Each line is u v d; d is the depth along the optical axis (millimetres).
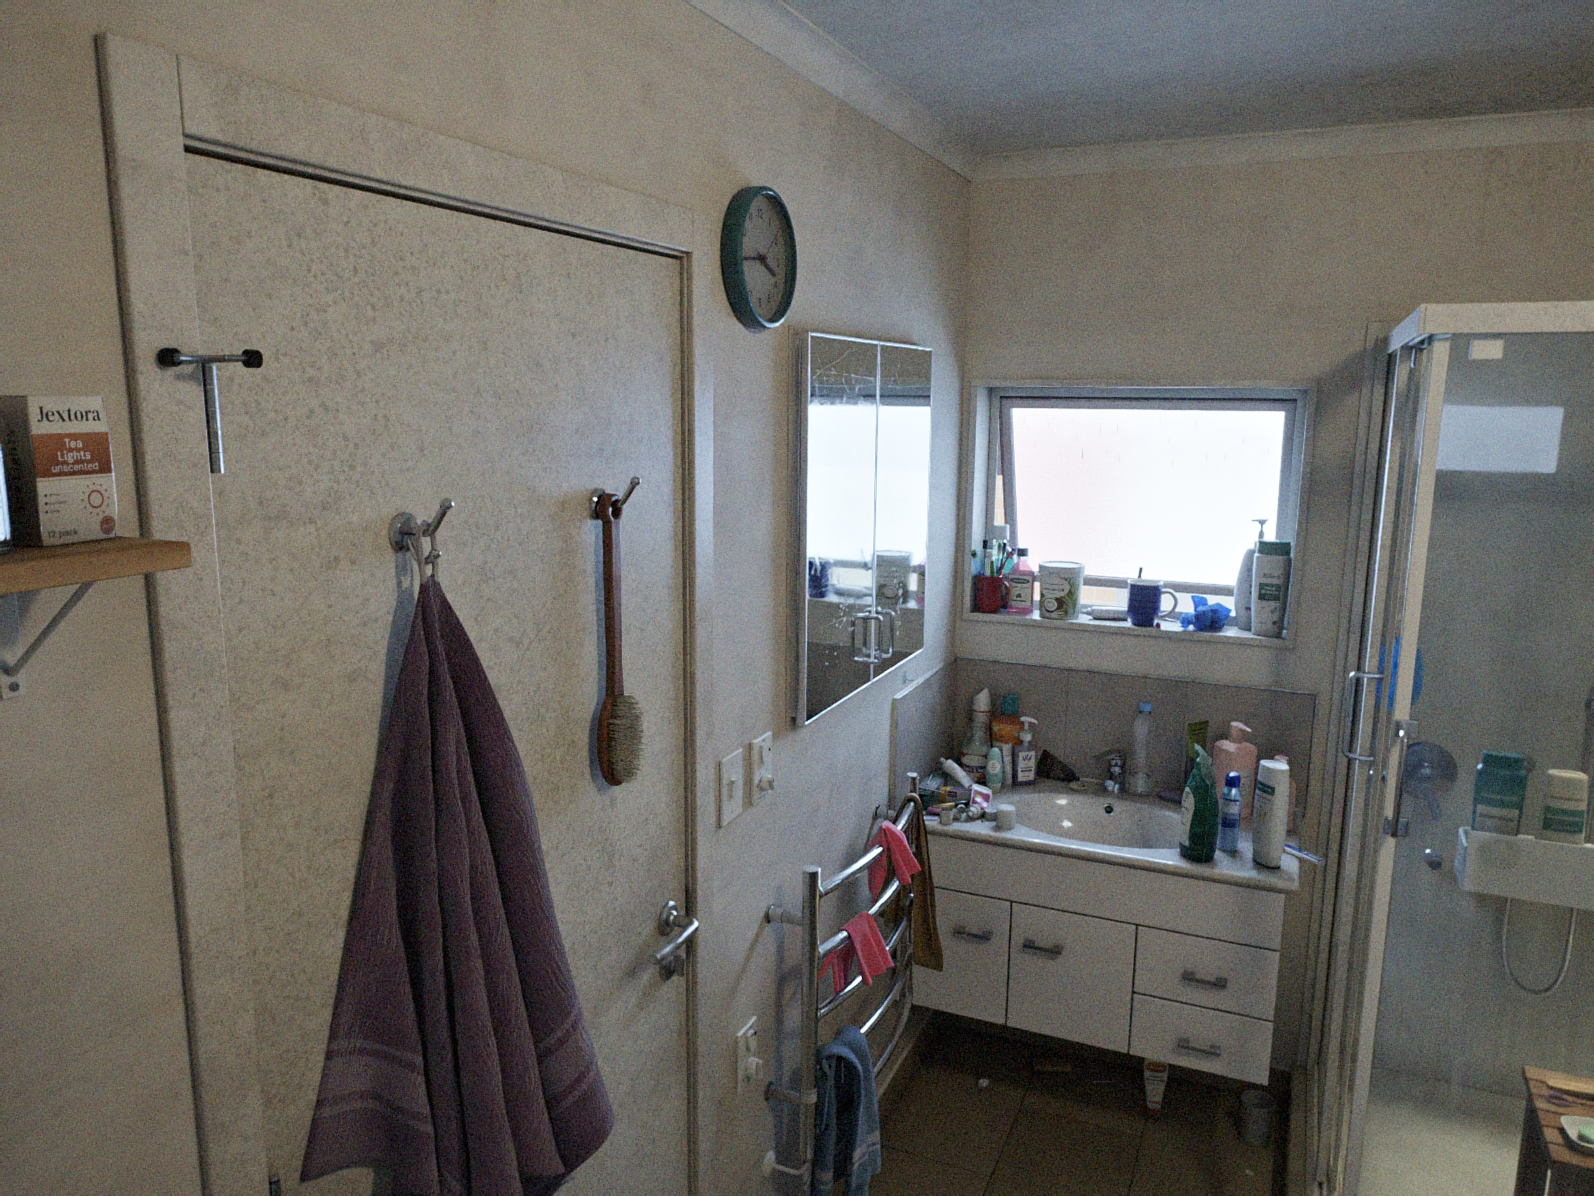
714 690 1863
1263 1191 2654
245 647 1028
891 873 2587
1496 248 2505
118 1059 942
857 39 1951
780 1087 2196
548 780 1469
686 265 1670
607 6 1442
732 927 1999
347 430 1116
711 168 1716
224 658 990
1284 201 2657
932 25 1873
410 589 1213
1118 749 2963
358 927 1168
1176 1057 2593
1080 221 2847
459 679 1237
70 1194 913
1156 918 2561
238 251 988
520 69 1300
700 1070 1903
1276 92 2264
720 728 1894
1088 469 3153
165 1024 980
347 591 1133
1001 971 2735
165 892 969
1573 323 1689
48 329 842
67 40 838
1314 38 1923
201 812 981
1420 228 2556
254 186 997
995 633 3106
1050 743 3083
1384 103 2340
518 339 1342
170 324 918
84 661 888
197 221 950
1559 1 1734
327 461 1096
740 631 1933
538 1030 1264
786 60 1902
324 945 1143
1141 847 2844
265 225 1011
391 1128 1216
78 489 784
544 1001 1260
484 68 1246
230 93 950
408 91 1147
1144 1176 2701
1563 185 2438
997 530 3138
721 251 1759
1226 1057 2547
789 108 1941
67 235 849
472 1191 1229
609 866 1621
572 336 1438
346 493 1121
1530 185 2462
